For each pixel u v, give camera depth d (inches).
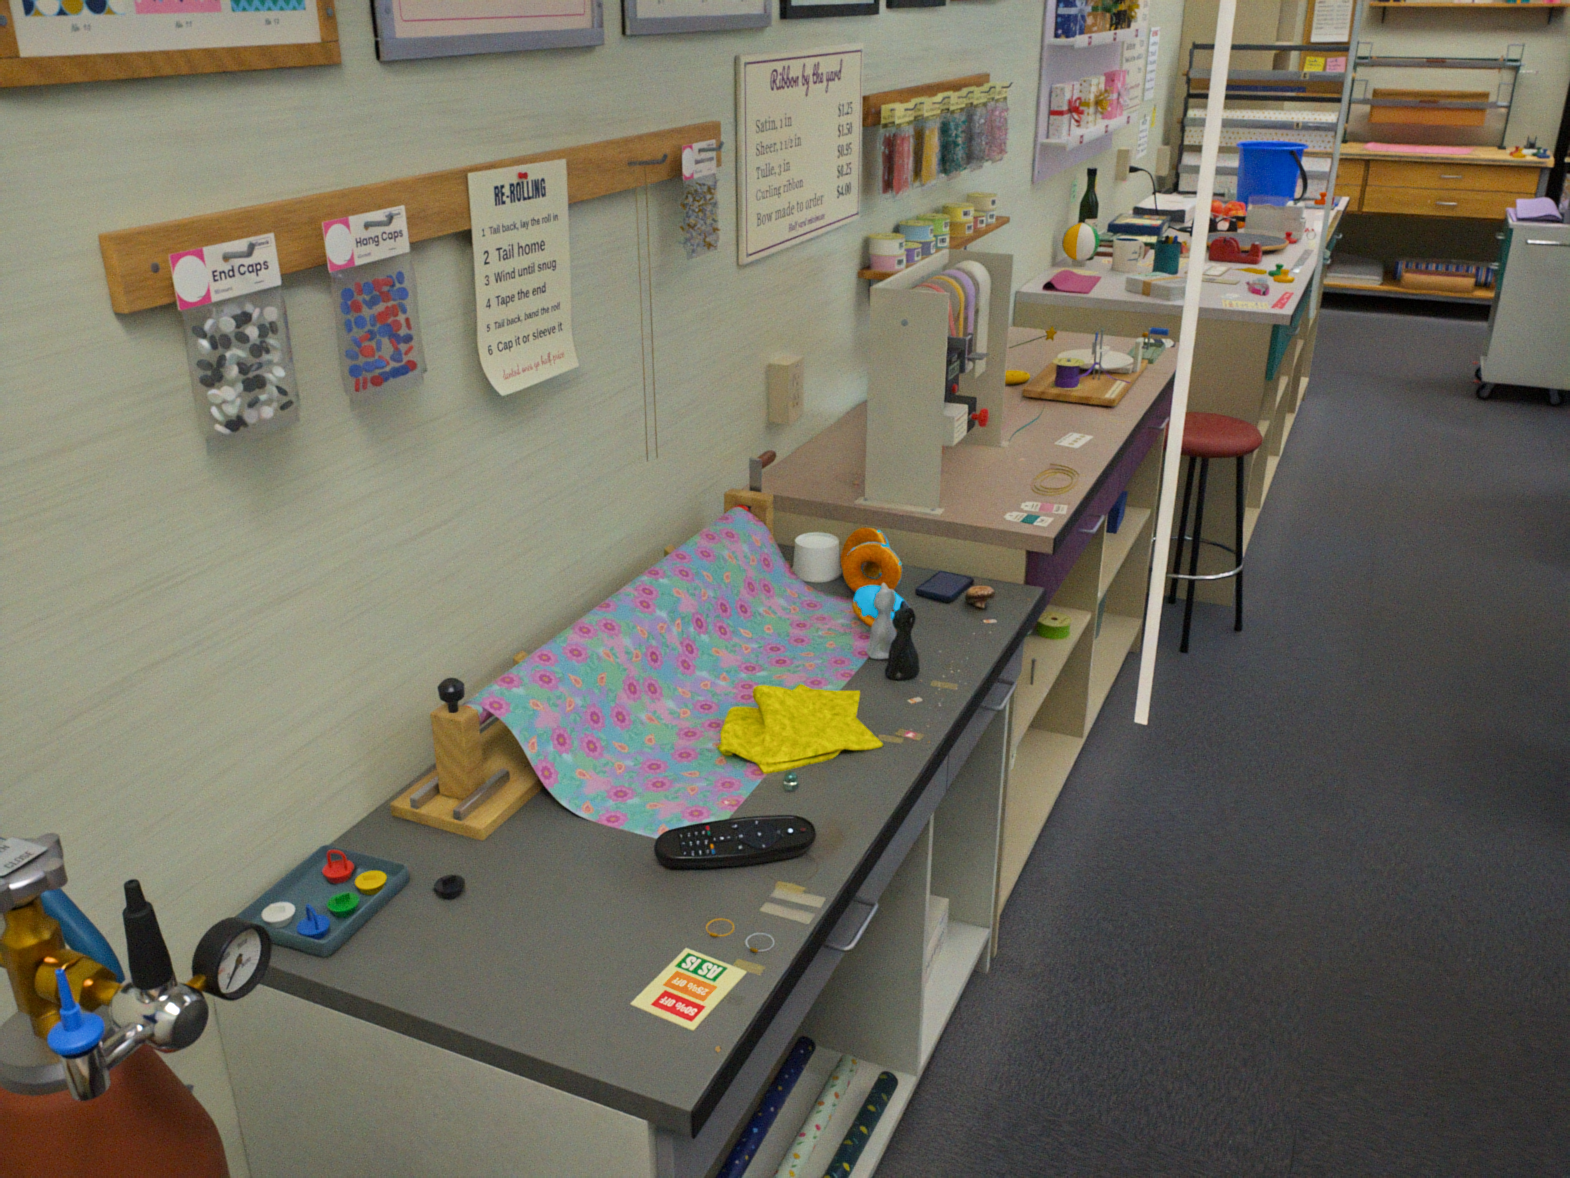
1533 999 102.06
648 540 88.71
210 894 57.97
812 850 63.78
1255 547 184.00
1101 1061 96.23
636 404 84.31
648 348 84.52
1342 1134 90.10
